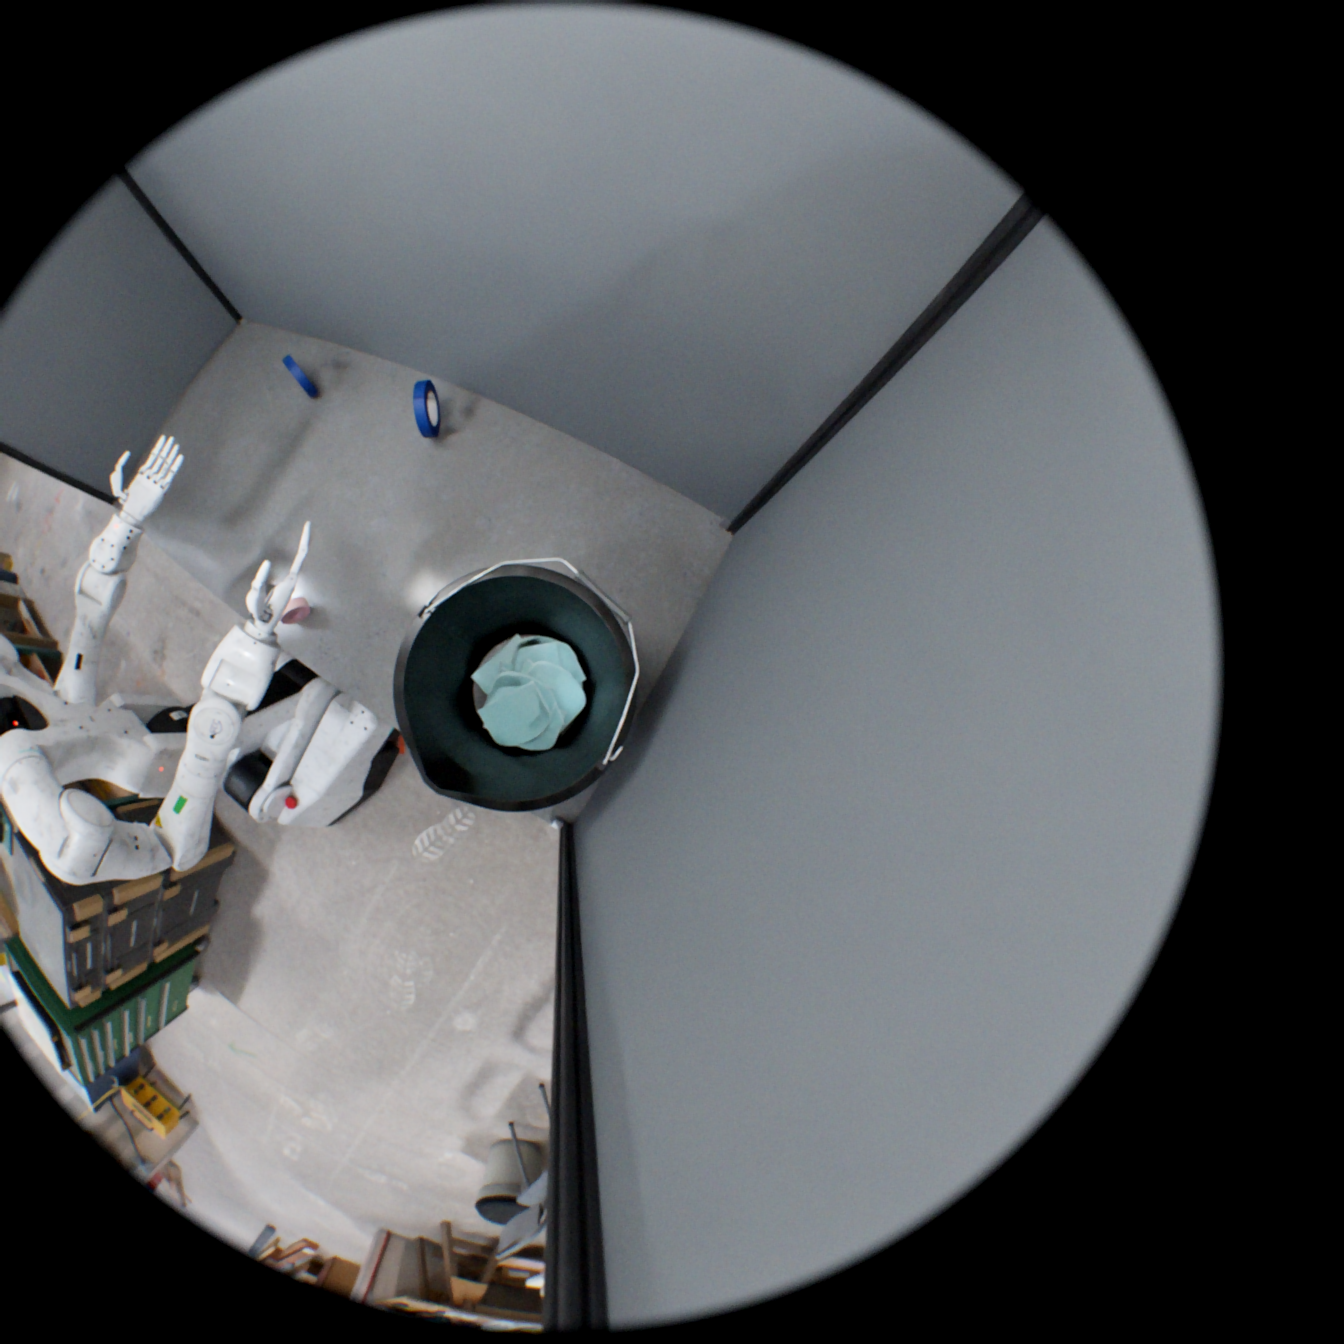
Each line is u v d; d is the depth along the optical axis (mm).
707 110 168
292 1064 1388
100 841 344
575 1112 170
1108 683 64
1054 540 99
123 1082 1044
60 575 1601
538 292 503
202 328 802
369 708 809
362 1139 1345
